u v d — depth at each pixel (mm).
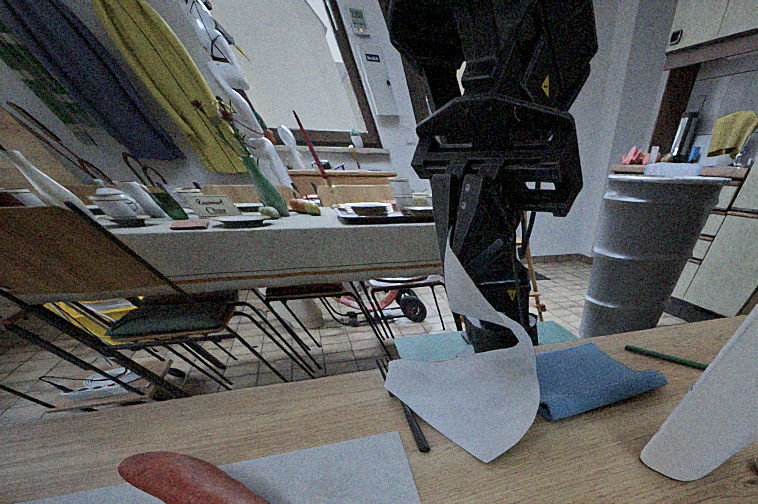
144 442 221
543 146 172
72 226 682
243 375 1581
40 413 1321
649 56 2154
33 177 791
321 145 2178
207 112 1827
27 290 762
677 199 1210
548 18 163
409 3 255
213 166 2018
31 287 757
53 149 1801
